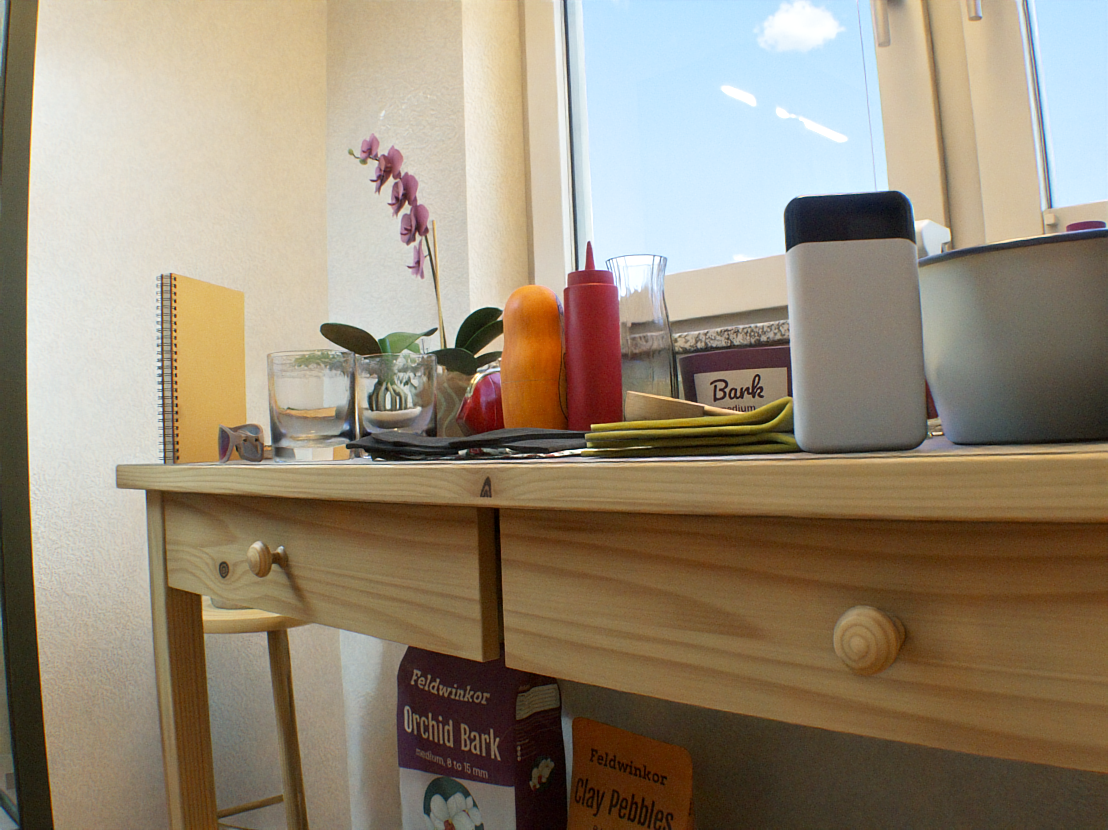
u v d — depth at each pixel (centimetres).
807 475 46.2
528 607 65.4
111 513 159.3
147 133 166.6
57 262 154.5
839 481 44.9
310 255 190.2
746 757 120.8
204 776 112.2
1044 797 92.9
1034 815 93.6
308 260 189.8
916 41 115.0
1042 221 104.5
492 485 62.8
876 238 49.7
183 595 112.2
